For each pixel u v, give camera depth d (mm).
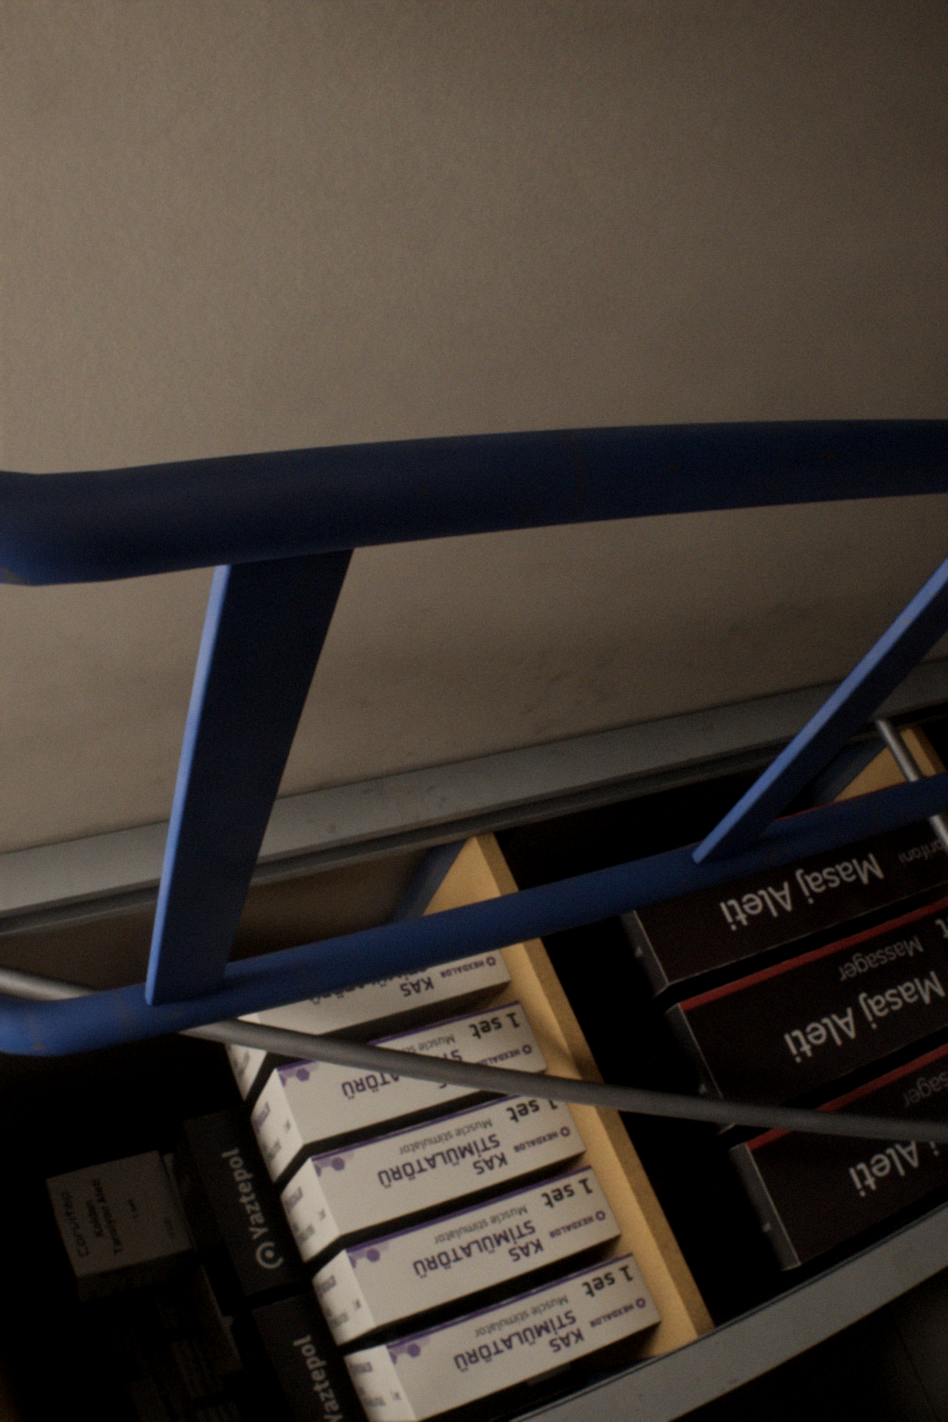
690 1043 936
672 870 655
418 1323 939
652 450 319
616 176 499
